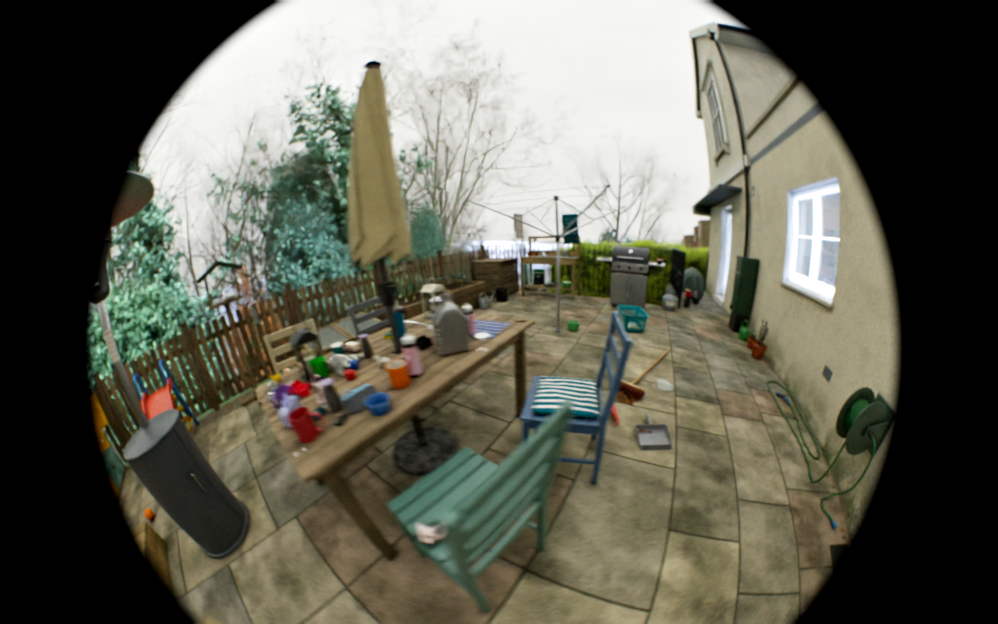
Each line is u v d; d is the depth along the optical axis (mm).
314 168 5674
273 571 696
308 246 4842
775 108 927
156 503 619
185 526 484
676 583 655
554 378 1483
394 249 1049
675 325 3511
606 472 1359
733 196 3263
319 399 903
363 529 785
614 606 653
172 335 2628
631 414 1814
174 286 2780
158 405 1025
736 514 838
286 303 2691
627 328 3329
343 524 1076
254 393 2356
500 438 1735
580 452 1542
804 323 1392
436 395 1077
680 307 4431
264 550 787
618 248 4099
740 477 1036
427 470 1440
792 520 603
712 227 5136
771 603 305
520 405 1873
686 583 635
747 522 762
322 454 652
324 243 4992
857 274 556
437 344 1250
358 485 1347
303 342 1017
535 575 859
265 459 1436
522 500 621
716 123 3090
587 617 636
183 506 502
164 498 415
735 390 1830
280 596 586
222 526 690
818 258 1129
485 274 5583
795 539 497
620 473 1332
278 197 5586
